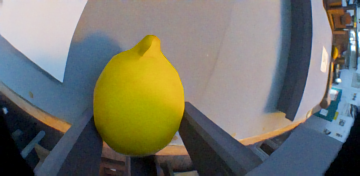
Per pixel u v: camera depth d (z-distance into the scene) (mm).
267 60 118
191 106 67
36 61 53
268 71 121
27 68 50
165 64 50
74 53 66
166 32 83
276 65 125
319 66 124
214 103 101
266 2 110
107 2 69
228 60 100
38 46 53
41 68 56
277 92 134
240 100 111
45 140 657
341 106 1125
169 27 83
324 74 158
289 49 134
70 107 67
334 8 225
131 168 262
